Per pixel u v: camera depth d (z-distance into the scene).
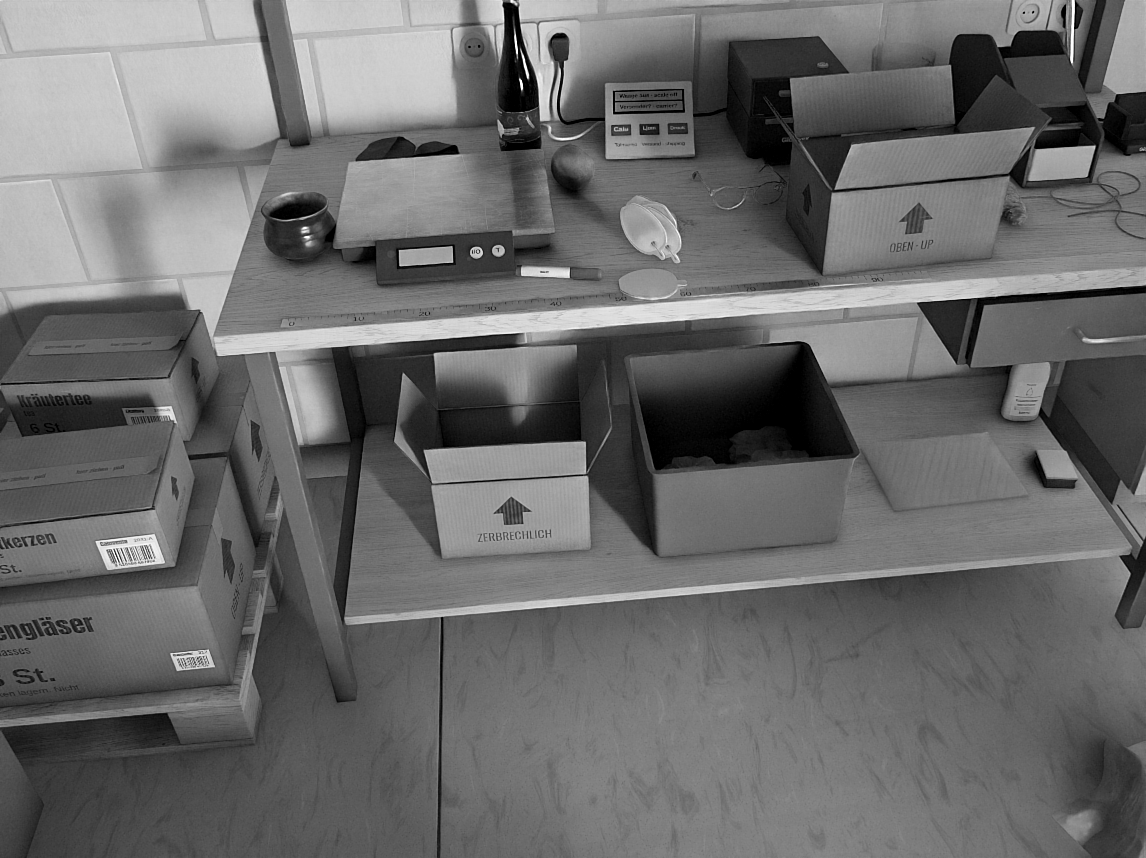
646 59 2.179
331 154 2.134
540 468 2.097
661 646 2.276
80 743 2.103
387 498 2.404
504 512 2.177
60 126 2.154
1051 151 1.859
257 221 1.912
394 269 1.712
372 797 2.012
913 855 1.882
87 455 1.953
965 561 2.189
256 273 1.763
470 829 1.952
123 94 2.130
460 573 2.212
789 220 1.824
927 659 2.224
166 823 1.982
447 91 2.183
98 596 1.878
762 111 1.978
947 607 2.334
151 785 2.048
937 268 1.700
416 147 2.147
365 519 2.352
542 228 1.752
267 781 2.046
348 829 1.960
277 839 1.949
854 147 1.520
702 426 2.513
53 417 2.170
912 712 2.121
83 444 1.979
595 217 1.879
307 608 2.397
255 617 2.189
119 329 2.256
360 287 1.715
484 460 2.059
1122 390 2.484
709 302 1.653
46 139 2.168
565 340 2.572
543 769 2.047
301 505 1.864
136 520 1.847
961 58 2.097
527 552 2.247
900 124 1.773
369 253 1.762
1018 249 1.740
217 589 2.005
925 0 2.157
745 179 1.979
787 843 1.909
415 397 2.242
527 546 2.237
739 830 1.932
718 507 2.148
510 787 2.019
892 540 2.244
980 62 2.016
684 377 2.429
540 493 2.151
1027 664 2.204
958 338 1.789
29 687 1.997
